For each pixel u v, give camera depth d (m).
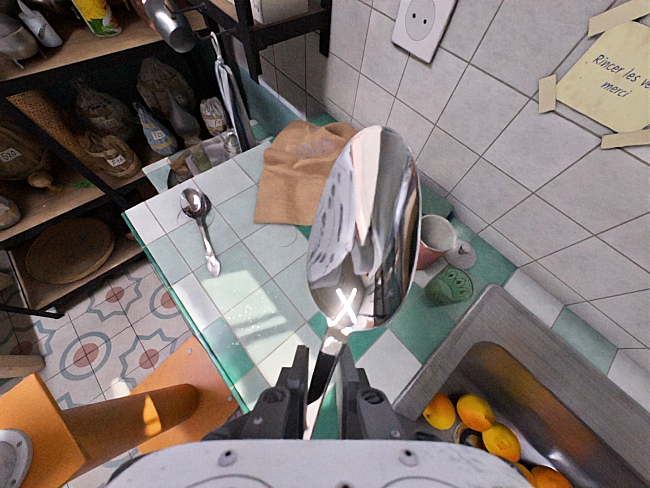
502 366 0.421
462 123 0.390
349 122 0.589
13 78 0.558
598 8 0.234
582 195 0.326
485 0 0.288
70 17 0.700
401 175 0.105
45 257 1.103
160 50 0.694
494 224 0.452
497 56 0.310
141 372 1.054
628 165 0.278
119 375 1.043
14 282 1.179
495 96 0.336
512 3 0.274
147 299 1.194
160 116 0.998
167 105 0.950
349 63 0.488
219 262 0.423
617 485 0.372
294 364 0.110
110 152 0.814
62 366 1.041
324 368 0.123
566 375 0.383
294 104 0.746
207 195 0.484
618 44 0.235
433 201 0.466
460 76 0.354
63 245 1.135
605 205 0.314
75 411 0.530
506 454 0.424
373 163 0.111
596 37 0.244
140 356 1.081
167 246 0.428
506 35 0.292
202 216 0.462
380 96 0.478
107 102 0.873
